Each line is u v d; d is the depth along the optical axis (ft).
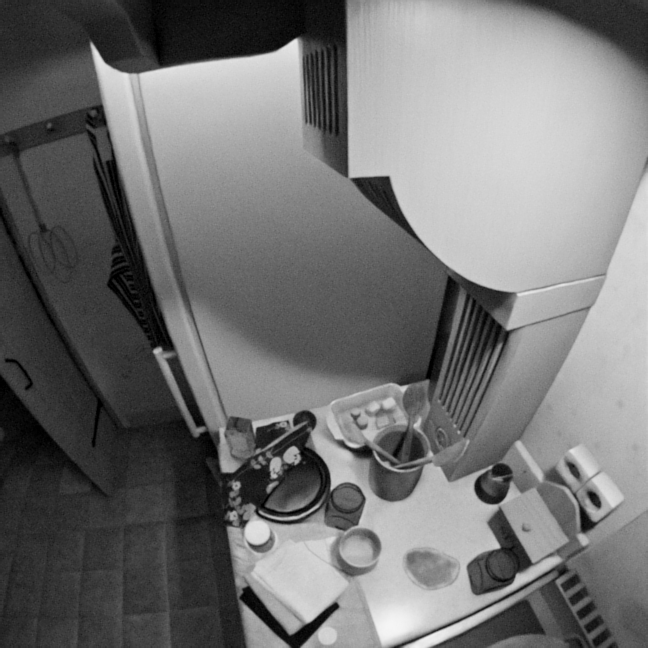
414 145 0.823
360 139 0.784
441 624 1.575
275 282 2.266
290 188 1.917
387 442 2.344
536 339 1.516
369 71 0.685
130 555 4.310
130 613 3.616
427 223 0.977
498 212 1.014
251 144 1.710
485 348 1.757
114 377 5.513
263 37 0.856
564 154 0.934
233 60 1.421
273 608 1.655
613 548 1.343
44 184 3.466
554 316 1.428
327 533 2.114
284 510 2.199
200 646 3.364
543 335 1.516
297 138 1.751
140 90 1.436
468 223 1.012
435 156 0.854
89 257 4.215
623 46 0.718
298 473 2.429
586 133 0.900
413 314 2.765
